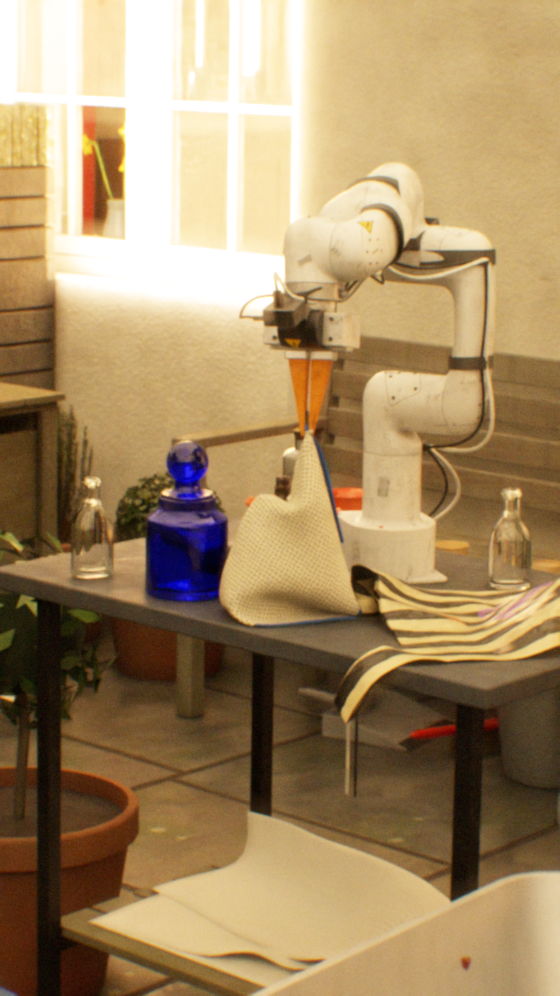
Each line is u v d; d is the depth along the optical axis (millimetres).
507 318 5282
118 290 6079
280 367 5747
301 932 3432
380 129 5448
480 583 3314
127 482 6150
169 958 3344
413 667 2876
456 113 5300
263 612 3076
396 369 5510
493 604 3184
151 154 6106
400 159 5421
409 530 3286
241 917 3486
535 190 5187
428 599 3177
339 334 3023
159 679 5629
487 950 2492
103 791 3924
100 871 3721
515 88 5186
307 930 3440
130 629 5614
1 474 5271
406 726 5287
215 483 5942
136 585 3265
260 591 3053
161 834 4572
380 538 3285
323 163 5574
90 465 5994
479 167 5278
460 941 2461
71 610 3667
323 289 3032
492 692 2801
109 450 6179
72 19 6244
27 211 6119
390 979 2368
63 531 5974
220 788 4851
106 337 6131
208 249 6049
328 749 5125
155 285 6099
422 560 3307
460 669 2871
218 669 5716
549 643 2933
